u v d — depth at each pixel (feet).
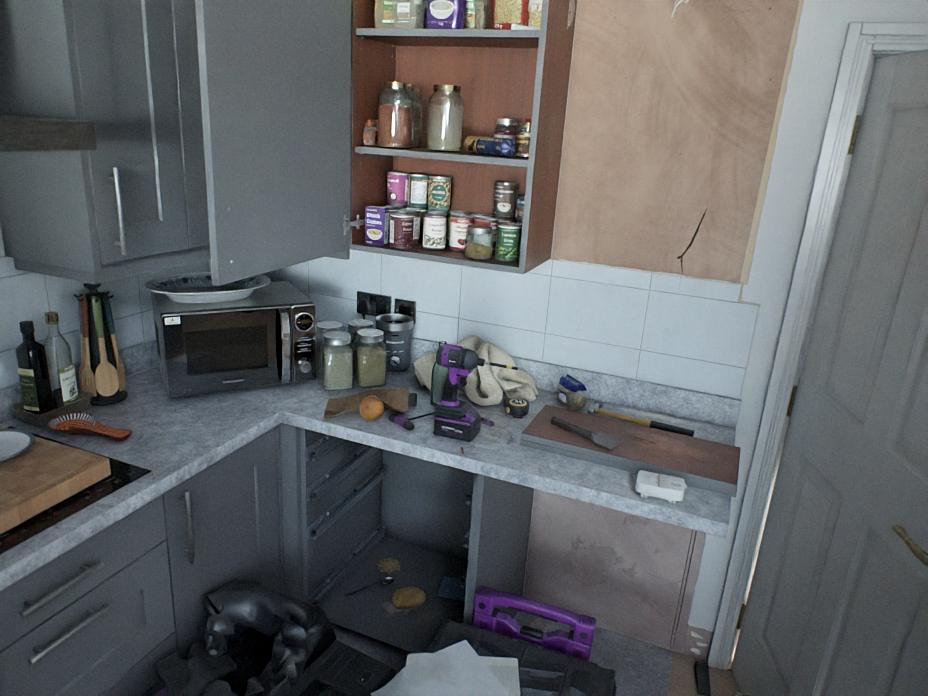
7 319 5.977
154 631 5.645
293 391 7.161
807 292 6.312
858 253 5.773
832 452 5.895
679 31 6.183
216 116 4.969
